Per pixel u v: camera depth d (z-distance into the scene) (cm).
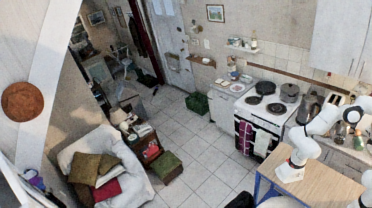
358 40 124.1
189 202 234.6
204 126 333.3
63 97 212.8
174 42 359.7
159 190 254.4
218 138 306.9
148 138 259.5
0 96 107.7
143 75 493.8
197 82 371.5
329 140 159.6
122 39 542.6
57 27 116.4
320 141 162.1
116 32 537.3
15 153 125.2
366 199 97.0
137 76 532.1
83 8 455.8
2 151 118.2
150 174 276.6
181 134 328.2
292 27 185.6
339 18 126.6
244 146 232.5
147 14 373.7
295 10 174.1
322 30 140.6
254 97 222.5
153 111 393.3
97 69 497.4
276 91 225.8
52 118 212.2
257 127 213.6
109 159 223.9
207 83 348.5
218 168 264.8
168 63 420.2
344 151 148.2
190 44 324.8
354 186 122.1
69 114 224.6
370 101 98.3
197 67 345.2
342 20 125.7
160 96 432.3
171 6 310.4
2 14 92.2
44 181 164.7
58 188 188.1
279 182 138.3
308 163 144.9
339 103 165.6
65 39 122.5
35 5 103.7
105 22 506.2
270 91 225.1
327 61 150.4
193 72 363.3
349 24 123.4
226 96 252.3
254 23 215.8
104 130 234.6
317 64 158.4
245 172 252.7
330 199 120.2
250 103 215.9
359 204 102.6
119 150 234.9
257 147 214.5
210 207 225.3
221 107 274.4
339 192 122.1
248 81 243.2
